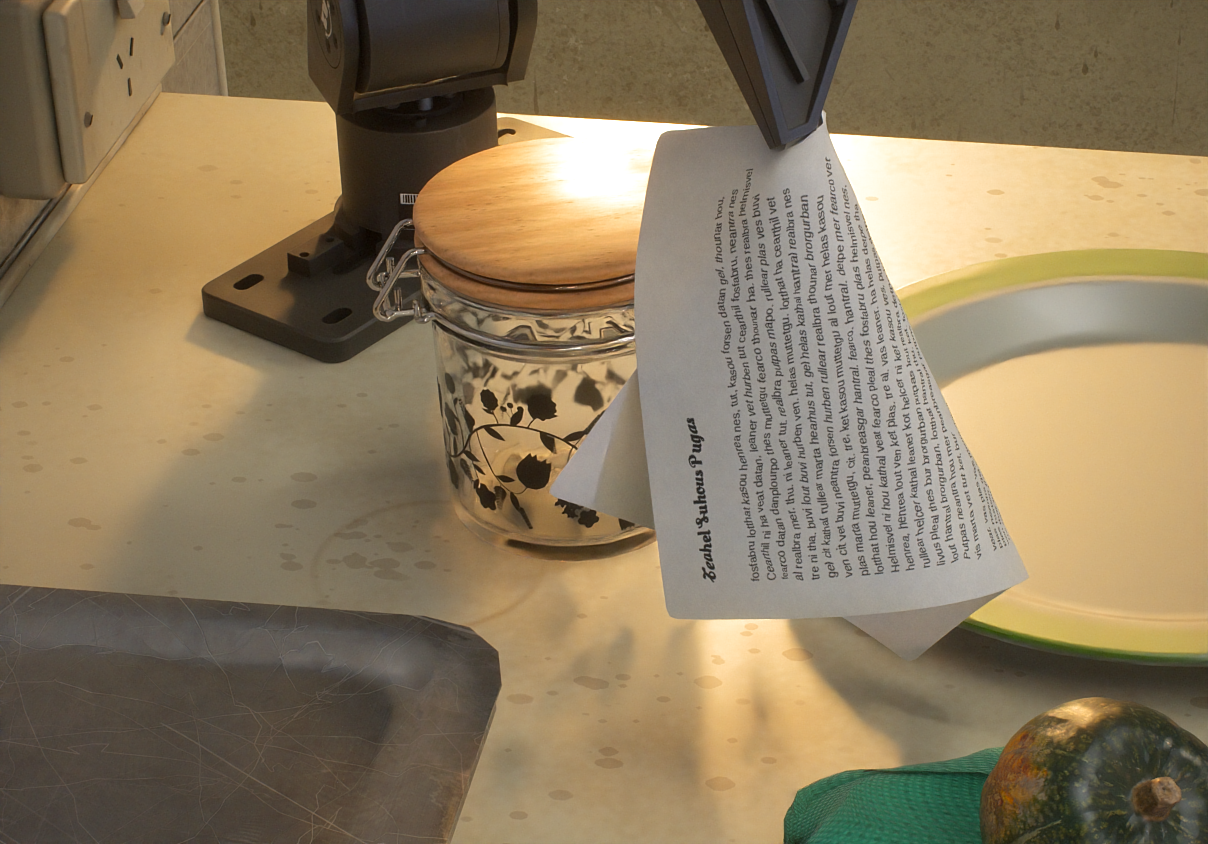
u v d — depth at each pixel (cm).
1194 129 255.1
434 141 122.6
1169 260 120.7
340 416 117.1
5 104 122.0
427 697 91.1
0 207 125.6
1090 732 85.9
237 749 89.6
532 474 105.8
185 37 146.0
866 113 260.0
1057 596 104.4
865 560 91.8
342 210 127.4
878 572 91.8
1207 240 126.8
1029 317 118.9
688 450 92.4
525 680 102.6
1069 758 85.3
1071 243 126.9
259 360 120.7
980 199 130.4
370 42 117.7
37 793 88.1
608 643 104.2
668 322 91.8
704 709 101.0
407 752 89.2
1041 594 104.5
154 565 108.9
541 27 261.7
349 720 90.6
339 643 93.2
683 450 92.5
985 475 110.8
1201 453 111.6
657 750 99.2
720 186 90.9
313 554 109.2
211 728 90.5
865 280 90.1
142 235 129.7
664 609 105.8
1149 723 86.4
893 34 255.9
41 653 93.8
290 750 89.5
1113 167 132.5
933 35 255.2
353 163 124.2
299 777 88.4
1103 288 119.7
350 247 126.0
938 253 126.5
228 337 122.3
